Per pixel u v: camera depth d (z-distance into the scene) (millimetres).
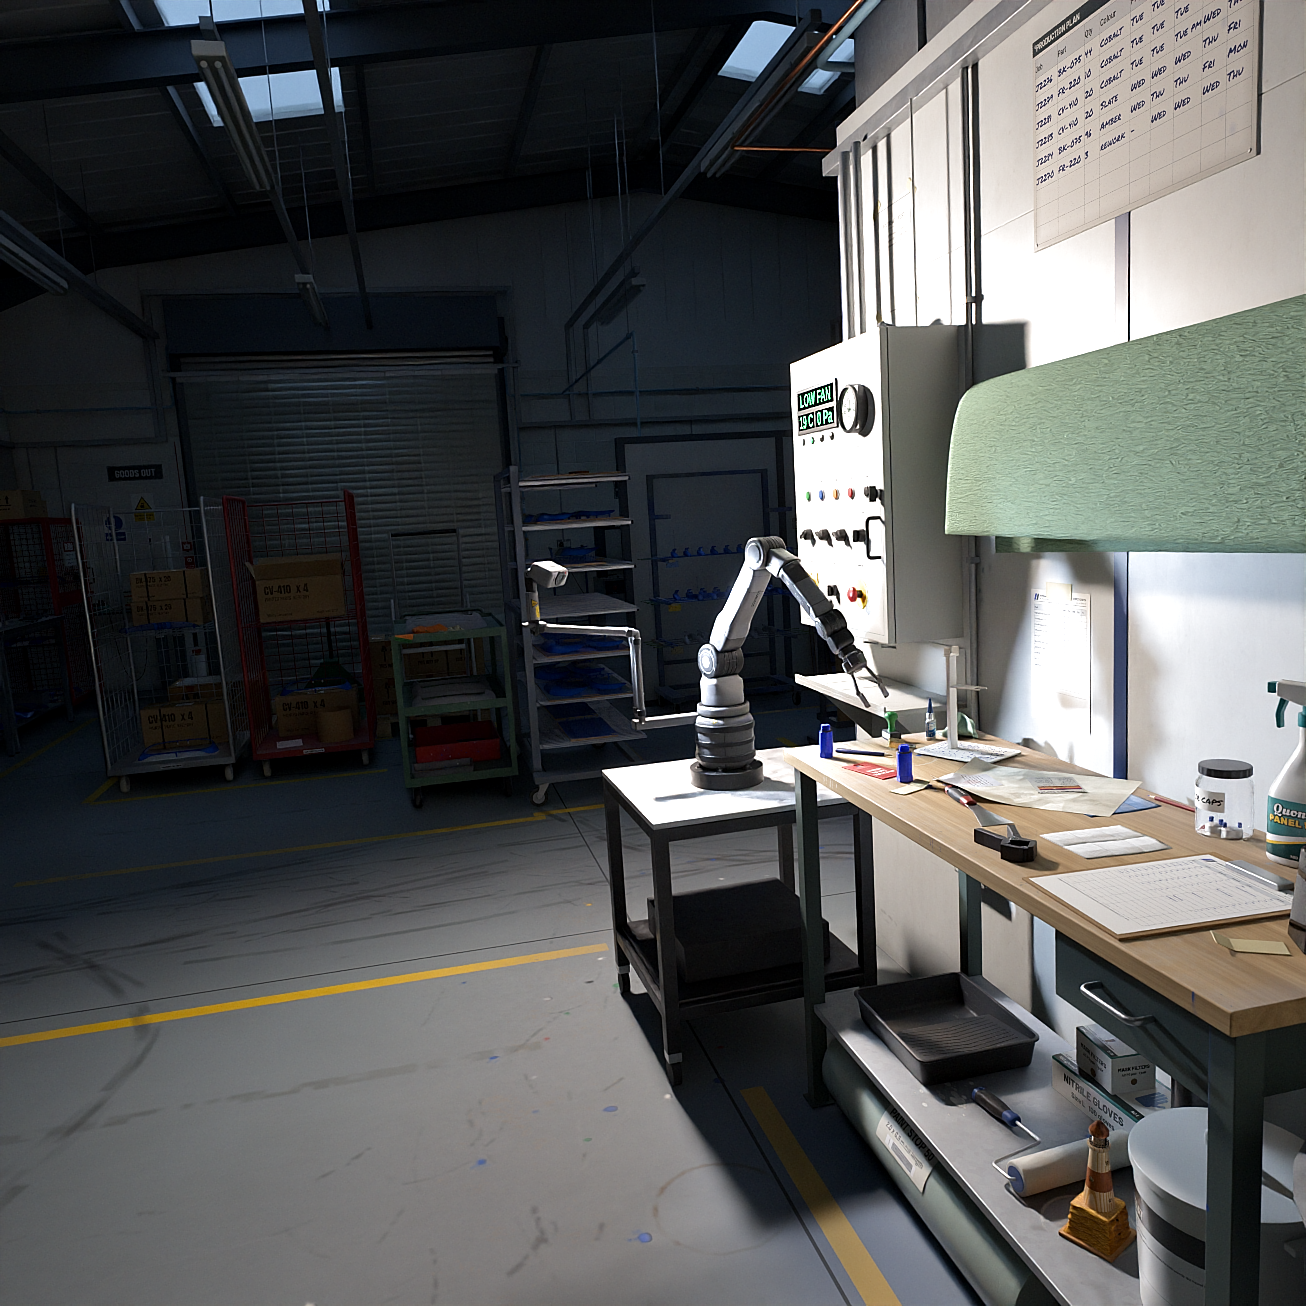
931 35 2664
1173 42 1778
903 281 2783
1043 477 2038
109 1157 2462
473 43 6600
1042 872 1536
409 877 4302
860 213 2844
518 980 3274
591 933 3608
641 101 9361
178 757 6162
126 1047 2996
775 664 7837
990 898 2645
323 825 5145
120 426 9945
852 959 2778
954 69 2384
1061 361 2076
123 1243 2156
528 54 7903
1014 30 2201
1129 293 1945
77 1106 2696
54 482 9871
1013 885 1497
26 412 9700
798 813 2410
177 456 10097
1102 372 1894
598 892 3997
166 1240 2157
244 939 3747
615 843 3067
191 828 5238
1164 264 1851
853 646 2396
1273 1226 1317
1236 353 1587
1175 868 1507
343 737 6359
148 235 9684
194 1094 2719
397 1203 2229
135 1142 2517
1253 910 1345
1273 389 1513
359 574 6799
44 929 3969
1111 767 2127
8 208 8837
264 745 6370
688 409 11240
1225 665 1800
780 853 3236
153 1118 2617
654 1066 2716
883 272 2889
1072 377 1980
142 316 9966
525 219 10702
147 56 6227
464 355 10601
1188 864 1520
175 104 7195
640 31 6921
